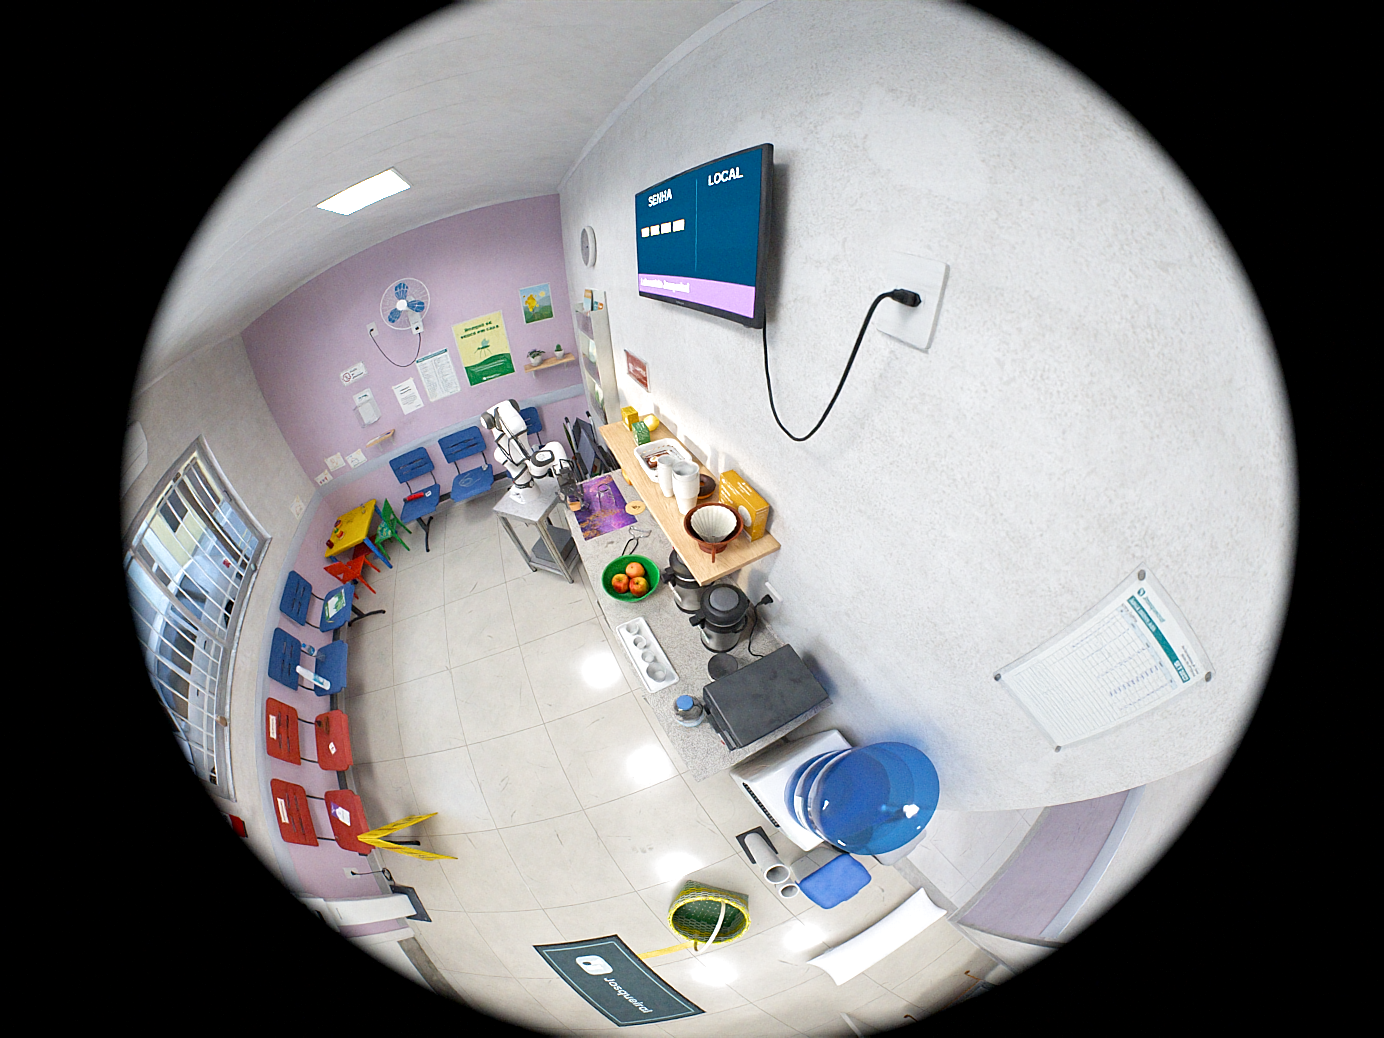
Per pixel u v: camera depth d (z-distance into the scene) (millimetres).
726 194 414
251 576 720
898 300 308
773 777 709
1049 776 222
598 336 1519
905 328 345
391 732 1174
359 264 1037
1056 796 188
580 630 2021
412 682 1511
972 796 393
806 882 668
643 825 1114
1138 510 148
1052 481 249
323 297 970
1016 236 162
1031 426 256
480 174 813
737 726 646
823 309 458
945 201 202
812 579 787
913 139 166
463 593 2138
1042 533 275
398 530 2572
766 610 1099
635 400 1553
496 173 878
